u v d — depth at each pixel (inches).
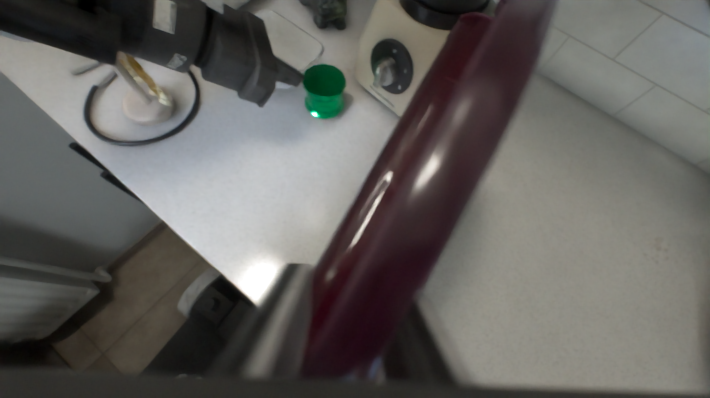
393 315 2.35
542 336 13.94
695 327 14.88
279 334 2.05
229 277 13.53
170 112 16.35
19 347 39.51
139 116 15.68
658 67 16.82
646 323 14.70
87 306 43.20
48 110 15.90
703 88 16.27
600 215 16.91
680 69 16.30
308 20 20.75
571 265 15.51
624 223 16.87
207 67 11.83
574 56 19.02
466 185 2.30
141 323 43.06
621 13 16.18
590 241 16.19
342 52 19.87
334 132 17.26
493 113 2.38
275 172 15.85
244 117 17.02
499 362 13.30
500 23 2.78
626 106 19.19
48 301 33.93
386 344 2.41
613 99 19.37
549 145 18.56
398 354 2.29
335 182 15.99
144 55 10.53
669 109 17.89
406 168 6.15
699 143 18.16
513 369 13.24
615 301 14.99
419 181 2.33
